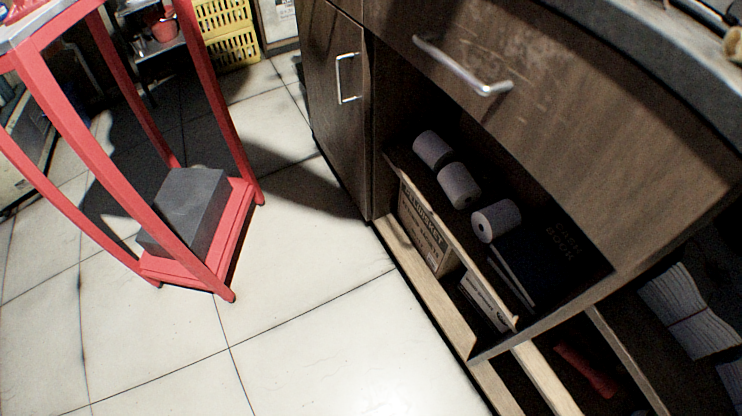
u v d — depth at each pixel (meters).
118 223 1.065
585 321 0.573
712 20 0.178
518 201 0.695
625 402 0.482
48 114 0.285
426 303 0.873
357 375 0.831
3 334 0.694
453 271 0.917
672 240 0.202
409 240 0.982
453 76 0.355
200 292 0.939
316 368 0.835
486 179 0.697
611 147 0.213
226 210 0.955
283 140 1.356
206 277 0.756
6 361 0.638
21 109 0.973
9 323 0.729
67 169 1.230
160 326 0.855
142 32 1.274
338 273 1.012
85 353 0.751
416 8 0.354
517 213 0.599
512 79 0.278
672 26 0.148
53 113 0.285
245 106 1.499
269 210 1.140
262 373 0.812
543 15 0.214
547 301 0.537
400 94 0.660
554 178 0.282
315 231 1.098
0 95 0.866
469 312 0.854
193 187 0.879
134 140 1.354
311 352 0.861
